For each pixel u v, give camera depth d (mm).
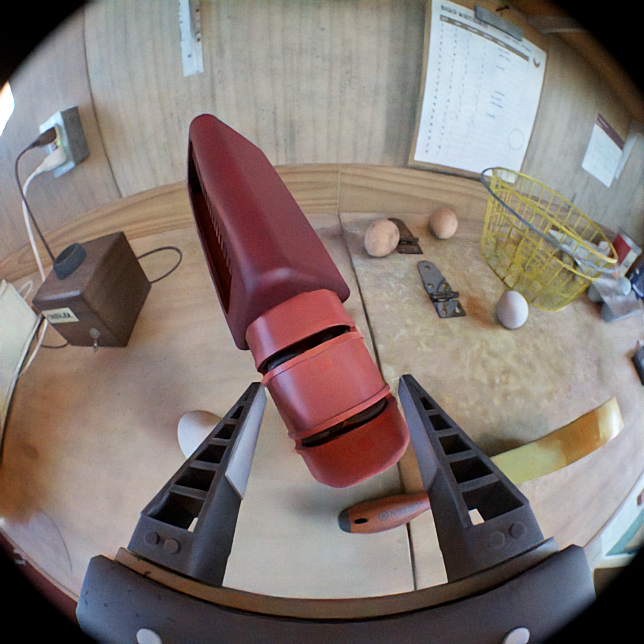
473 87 205
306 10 141
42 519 80
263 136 294
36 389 178
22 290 307
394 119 282
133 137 241
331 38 180
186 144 278
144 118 224
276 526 141
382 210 396
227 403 202
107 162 255
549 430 171
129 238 367
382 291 285
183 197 333
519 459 105
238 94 235
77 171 241
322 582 111
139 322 254
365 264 314
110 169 267
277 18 148
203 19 126
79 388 193
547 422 176
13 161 140
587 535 77
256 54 191
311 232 132
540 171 318
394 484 161
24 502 79
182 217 361
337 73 225
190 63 176
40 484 106
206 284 292
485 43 138
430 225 354
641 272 263
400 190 366
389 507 131
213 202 92
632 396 164
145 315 261
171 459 166
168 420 187
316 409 87
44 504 94
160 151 275
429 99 234
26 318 206
